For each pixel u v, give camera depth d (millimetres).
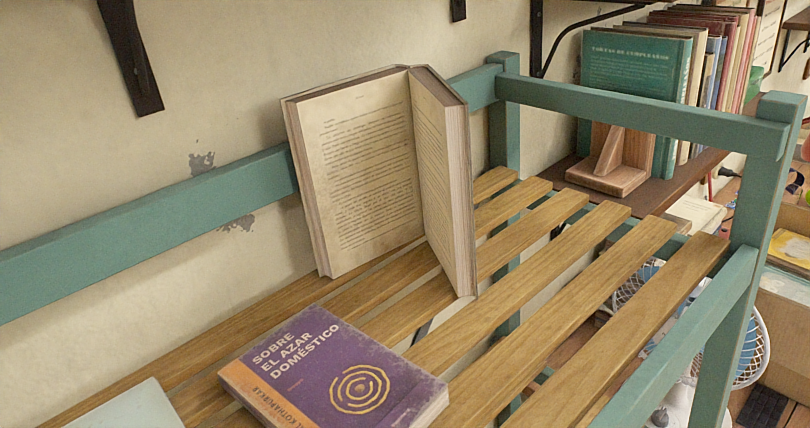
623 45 912
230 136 574
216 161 572
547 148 1024
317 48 616
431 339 546
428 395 455
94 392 553
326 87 575
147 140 517
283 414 455
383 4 662
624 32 924
